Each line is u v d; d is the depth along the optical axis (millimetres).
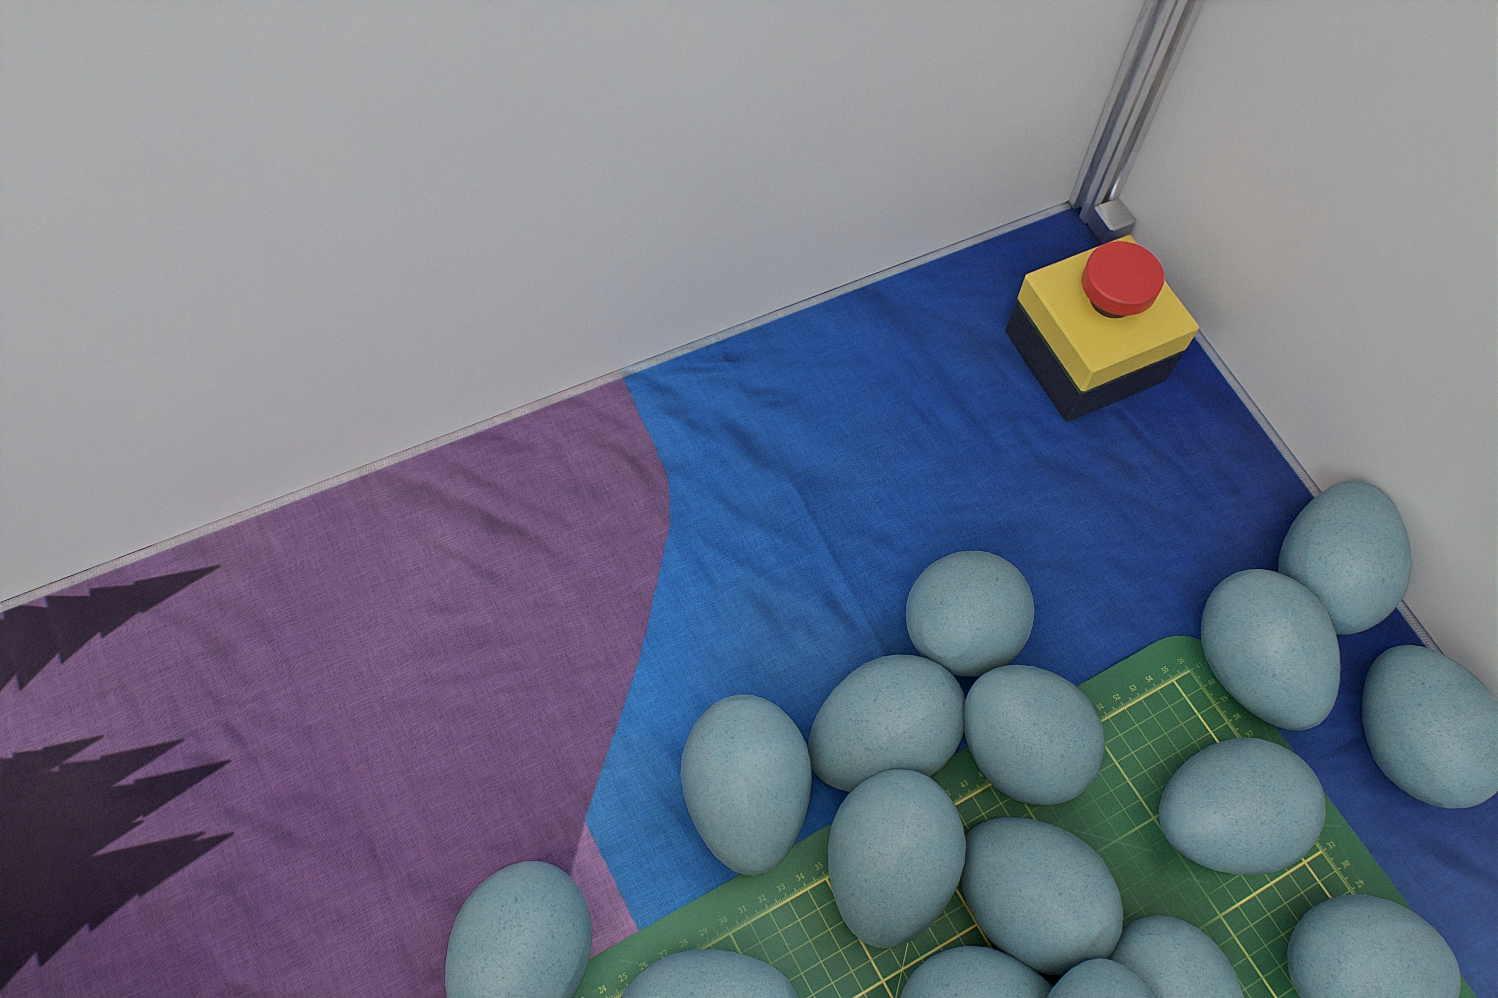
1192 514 657
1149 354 647
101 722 591
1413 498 602
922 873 509
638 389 683
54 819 570
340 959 546
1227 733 600
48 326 481
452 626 618
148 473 583
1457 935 562
